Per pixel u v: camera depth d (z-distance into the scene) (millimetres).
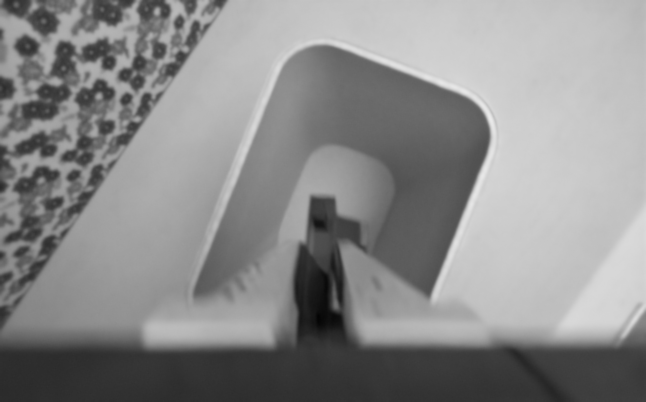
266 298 72
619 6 538
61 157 455
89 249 561
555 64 540
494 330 539
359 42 550
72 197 521
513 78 542
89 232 561
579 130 538
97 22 383
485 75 543
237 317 57
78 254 562
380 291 76
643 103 535
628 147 535
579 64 539
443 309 61
